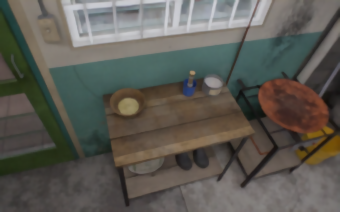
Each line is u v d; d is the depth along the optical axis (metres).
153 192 1.773
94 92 1.486
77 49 1.219
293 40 1.648
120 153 1.266
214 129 1.401
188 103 1.512
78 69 1.313
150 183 1.801
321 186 2.036
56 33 1.068
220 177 1.943
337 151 1.993
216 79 1.579
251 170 1.871
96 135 1.851
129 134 1.343
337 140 2.057
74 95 1.456
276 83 1.723
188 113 1.462
